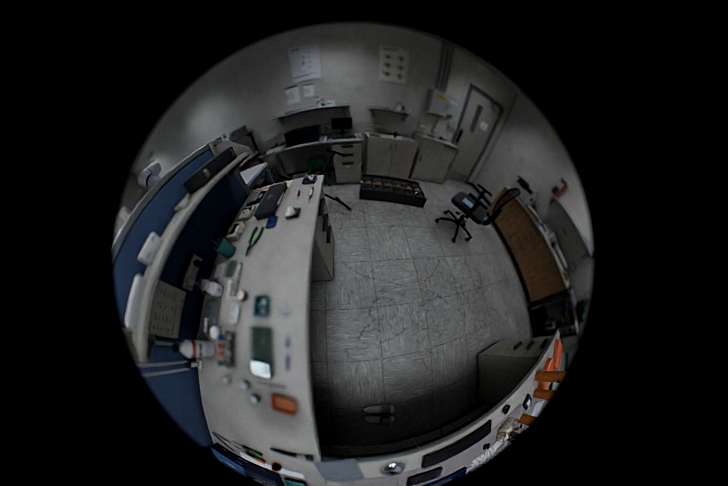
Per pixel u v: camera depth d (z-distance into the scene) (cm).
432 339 90.1
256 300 35.2
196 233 34.2
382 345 91.1
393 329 96.8
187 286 27.4
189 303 28.3
